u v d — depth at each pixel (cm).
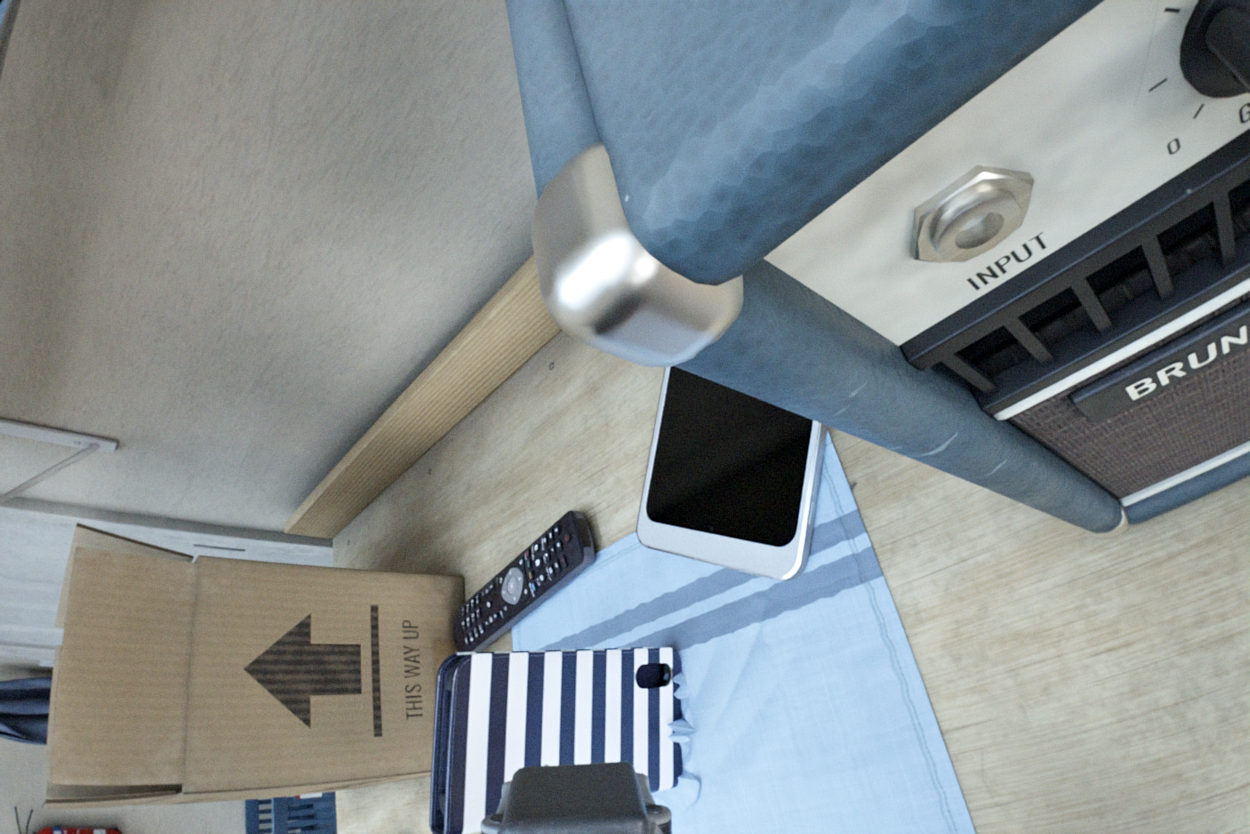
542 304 56.8
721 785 37.8
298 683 48.9
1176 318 10.9
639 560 46.7
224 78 37.4
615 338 6.9
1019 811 26.4
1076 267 8.9
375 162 45.5
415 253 53.8
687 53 5.9
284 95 39.5
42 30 31.1
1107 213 8.5
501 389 66.5
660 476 46.0
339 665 51.8
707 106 5.6
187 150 41.0
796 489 37.7
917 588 32.3
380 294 57.2
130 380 59.7
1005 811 26.9
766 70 5.1
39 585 99.3
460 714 30.8
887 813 30.5
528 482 59.4
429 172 47.2
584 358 57.1
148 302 51.8
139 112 37.7
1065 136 7.1
